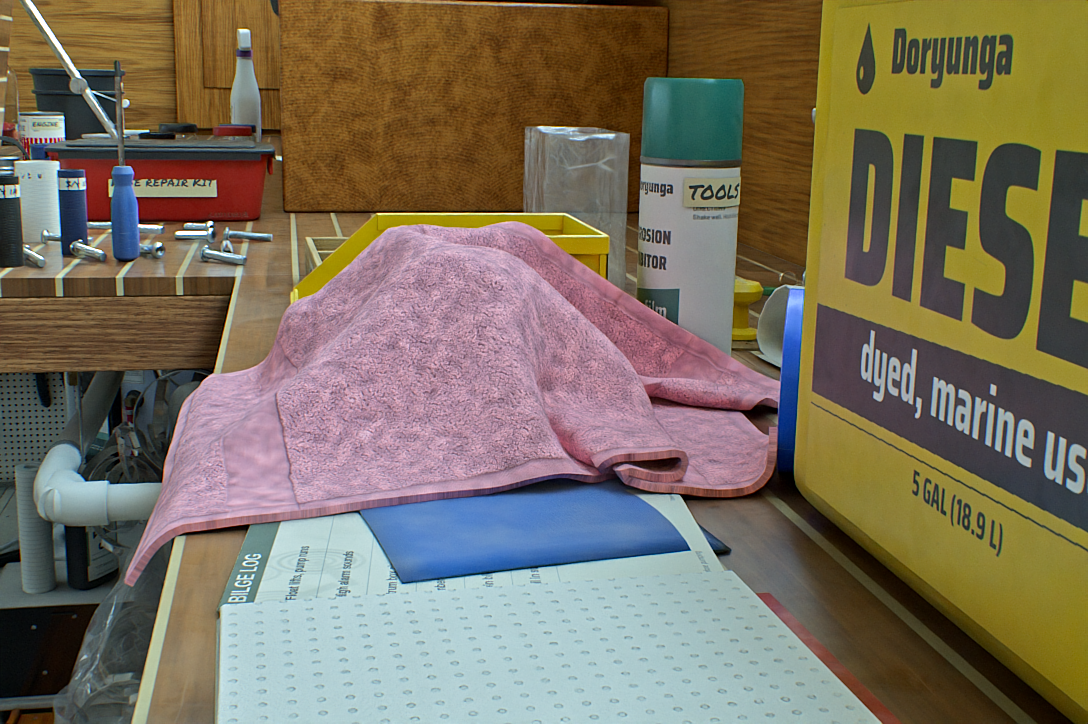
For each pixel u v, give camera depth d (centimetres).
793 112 146.0
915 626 49.6
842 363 53.2
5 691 254.4
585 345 73.3
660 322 84.5
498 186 192.2
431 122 188.4
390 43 185.0
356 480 62.8
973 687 44.7
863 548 57.8
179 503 60.6
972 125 42.8
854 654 47.1
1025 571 40.2
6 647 252.7
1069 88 37.4
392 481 62.5
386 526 57.9
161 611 49.5
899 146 47.9
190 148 171.4
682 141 82.2
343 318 78.8
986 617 42.5
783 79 148.7
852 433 52.4
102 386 157.0
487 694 37.1
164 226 168.4
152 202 172.1
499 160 191.4
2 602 253.0
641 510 61.0
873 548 52.2
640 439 66.2
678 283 84.1
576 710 36.2
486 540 56.3
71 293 127.0
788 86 147.3
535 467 63.0
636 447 64.9
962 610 44.0
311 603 43.1
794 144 145.9
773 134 152.1
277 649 39.6
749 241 160.8
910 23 46.9
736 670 38.9
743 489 64.2
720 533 59.3
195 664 45.2
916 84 46.5
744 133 161.8
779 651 40.3
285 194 186.6
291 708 36.0
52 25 381.8
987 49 41.8
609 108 192.9
